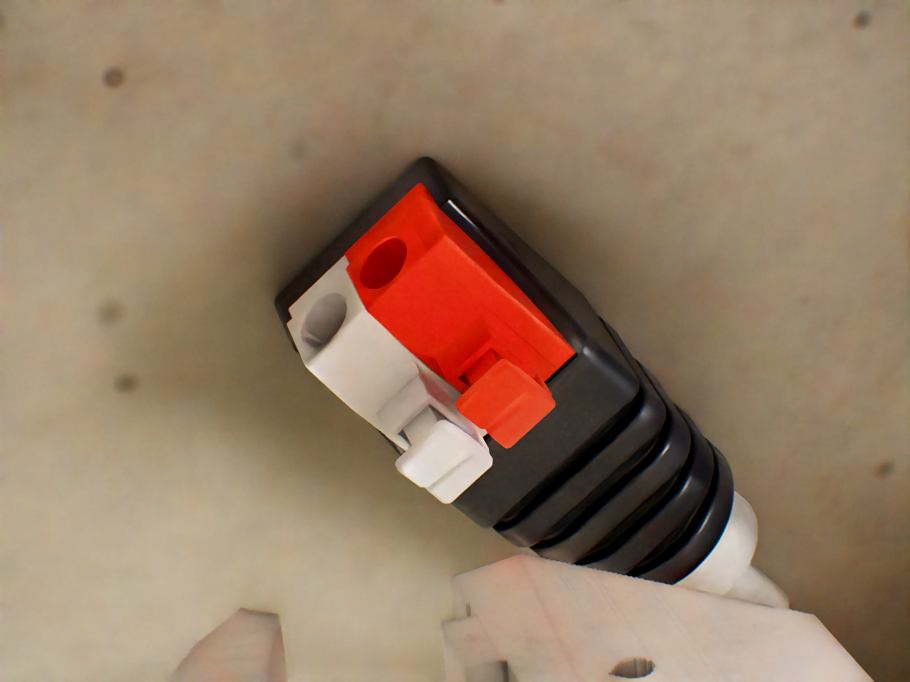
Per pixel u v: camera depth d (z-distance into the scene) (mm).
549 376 130
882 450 160
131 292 133
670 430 136
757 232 145
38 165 126
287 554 148
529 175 137
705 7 134
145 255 132
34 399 135
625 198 140
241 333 137
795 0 136
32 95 124
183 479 142
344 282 128
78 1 121
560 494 135
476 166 135
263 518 145
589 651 100
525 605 105
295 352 139
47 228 129
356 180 133
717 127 139
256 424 141
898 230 149
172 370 137
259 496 144
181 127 128
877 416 158
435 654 157
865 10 138
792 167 143
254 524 145
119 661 148
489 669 100
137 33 124
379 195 134
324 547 148
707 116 139
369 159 133
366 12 127
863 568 166
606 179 139
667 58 135
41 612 144
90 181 128
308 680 155
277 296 135
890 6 138
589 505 137
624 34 133
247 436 141
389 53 129
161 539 144
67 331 133
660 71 136
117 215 130
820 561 164
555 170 137
